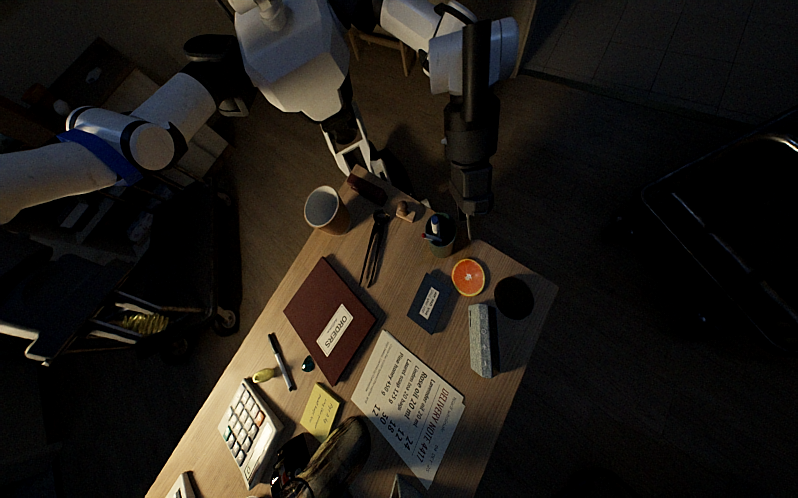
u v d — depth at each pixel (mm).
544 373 1136
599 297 1176
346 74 635
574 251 1272
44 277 277
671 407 986
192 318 1466
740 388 952
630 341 1090
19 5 1438
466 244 541
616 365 1075
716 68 1386
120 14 1755
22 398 1825
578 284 1218
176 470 550
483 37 256
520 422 1100
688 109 1351
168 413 1612
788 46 1320
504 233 1402
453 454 423
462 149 345
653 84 1456
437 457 426
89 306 295
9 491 1730
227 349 1652
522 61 1700
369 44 2366
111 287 316
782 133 634
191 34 2112
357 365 518
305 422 500
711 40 1448
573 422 1052
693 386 989
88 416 1787
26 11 1463
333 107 727
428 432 442
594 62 1616
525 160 1517
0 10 1398
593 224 1290
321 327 552
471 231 412
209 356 1673
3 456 1556
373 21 633
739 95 1305
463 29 264
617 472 967
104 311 2036
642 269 1166
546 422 1076
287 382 538
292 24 521
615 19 1683
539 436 1067
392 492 422
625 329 1108
